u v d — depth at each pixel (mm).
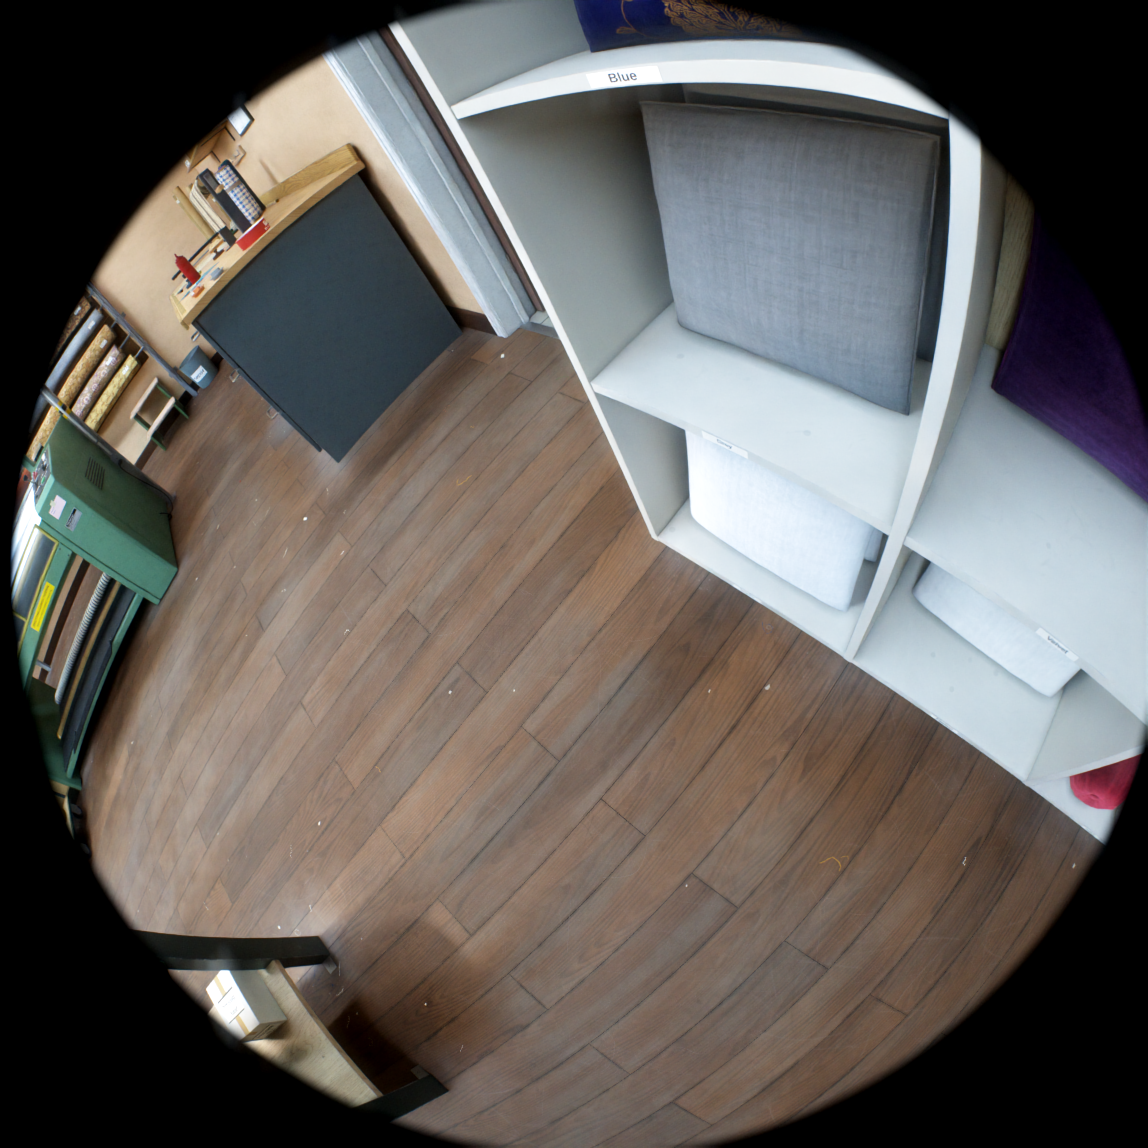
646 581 1221
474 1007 872
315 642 1485
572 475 1428
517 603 1306
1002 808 725
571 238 579
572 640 1215
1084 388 355
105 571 1683
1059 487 446
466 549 1435
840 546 784
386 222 1437
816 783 908
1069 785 604
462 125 384
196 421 2920
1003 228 384
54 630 2795
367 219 1378
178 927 1171
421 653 1335
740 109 391
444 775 1163
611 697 1127
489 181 454
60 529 1384
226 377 3046
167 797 1457
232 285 1161
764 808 921
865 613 716
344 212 1300
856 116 351
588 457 1438
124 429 2873
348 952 1006
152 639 1932
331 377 1640
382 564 1522
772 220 432
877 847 804
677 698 1080
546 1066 759
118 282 2164
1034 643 615
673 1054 714
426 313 1786
